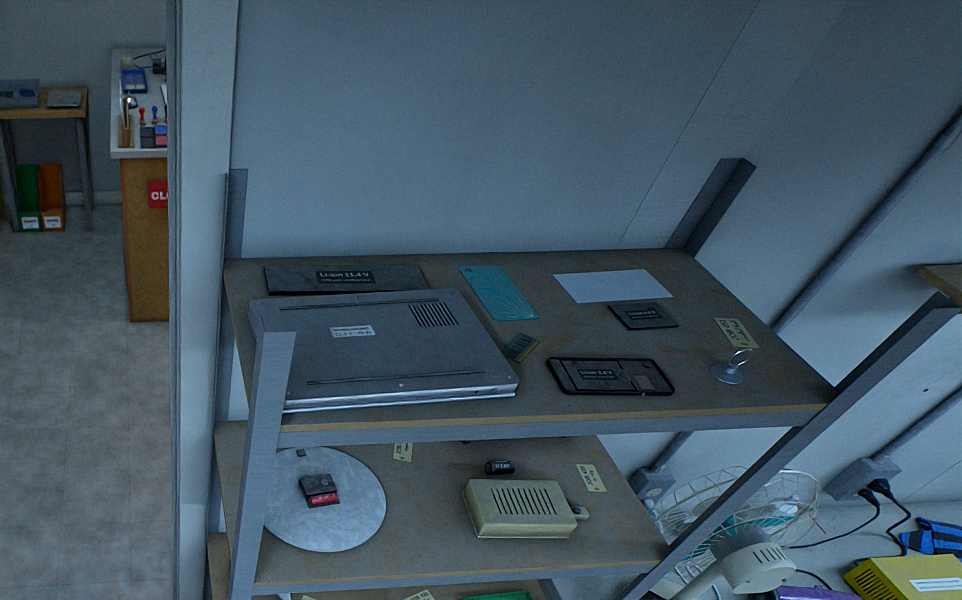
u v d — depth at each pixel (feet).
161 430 10.394
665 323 3.071
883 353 2.623
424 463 4.123
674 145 3.117
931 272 3.634
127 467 9.885
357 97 2.858
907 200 3.435
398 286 3.224
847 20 2.768
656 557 3.676
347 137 2.987
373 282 3.243
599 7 2.660
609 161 3.154
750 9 2.708
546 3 2.635
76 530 9.127
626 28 2.725
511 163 3.130
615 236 3.472
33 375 11.230
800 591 4.803
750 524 4.352
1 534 9.073
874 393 4.567
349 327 2.915
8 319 12.258
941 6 2.751
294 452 4.101
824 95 2.994
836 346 4.198
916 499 5.643
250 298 3.190
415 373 2.718
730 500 3.230
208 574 5.813
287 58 2.723
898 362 2.566
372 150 3.040
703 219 3.411
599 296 3.232
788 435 3.013
